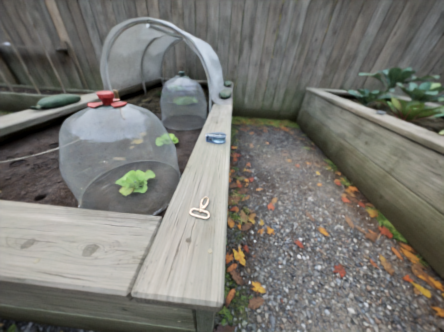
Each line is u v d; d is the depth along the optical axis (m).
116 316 0.373
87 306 0.340
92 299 0.304
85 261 0.262
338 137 1.467
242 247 0.798
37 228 0.304
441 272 0.723
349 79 2.127
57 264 0.256
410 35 1.833
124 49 1.178
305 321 0.583
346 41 1.909
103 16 1.965
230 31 1.947
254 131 2.068
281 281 0.686
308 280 0.692
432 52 1.903
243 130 2.083
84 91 2.415
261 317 0.586
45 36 2.135
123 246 0.285
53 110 0.867
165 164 0.651
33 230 0.301
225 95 1.287
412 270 0.741
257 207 1.015
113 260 0.265
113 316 0.376
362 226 0.937
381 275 0.722
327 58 2.018
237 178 1.237
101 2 1.893
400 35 1.840
